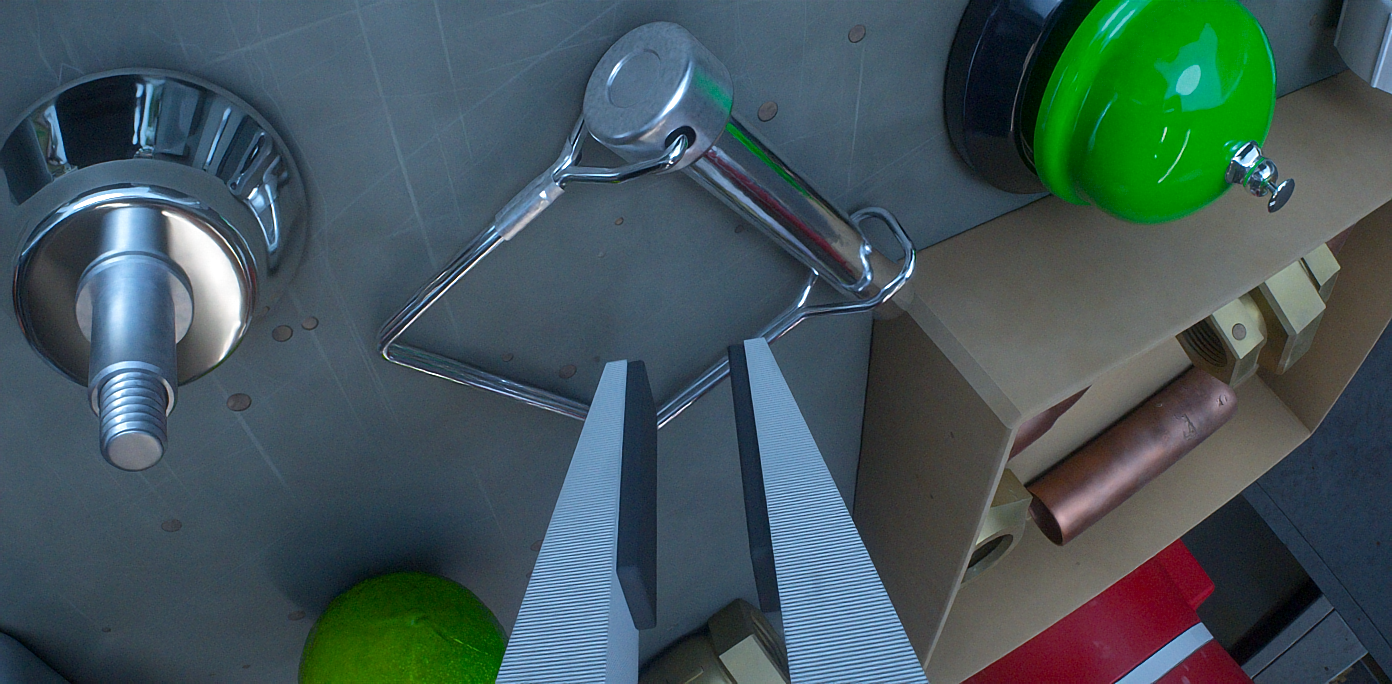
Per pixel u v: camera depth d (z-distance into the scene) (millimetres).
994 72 153
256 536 163
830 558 68
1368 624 450
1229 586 750
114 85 88
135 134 89
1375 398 410
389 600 172
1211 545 761
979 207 199
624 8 123
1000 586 359
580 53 125
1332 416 445
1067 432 324
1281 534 511
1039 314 184
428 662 164
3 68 83
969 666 338
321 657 162
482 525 196
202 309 101
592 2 120
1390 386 397
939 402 194
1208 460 385
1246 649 1035
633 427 89
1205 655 395
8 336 107
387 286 138
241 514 157
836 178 170
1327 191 203
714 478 229
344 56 108
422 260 138
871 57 151
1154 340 177
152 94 91
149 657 173
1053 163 158
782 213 142
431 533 190
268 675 199
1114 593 414
